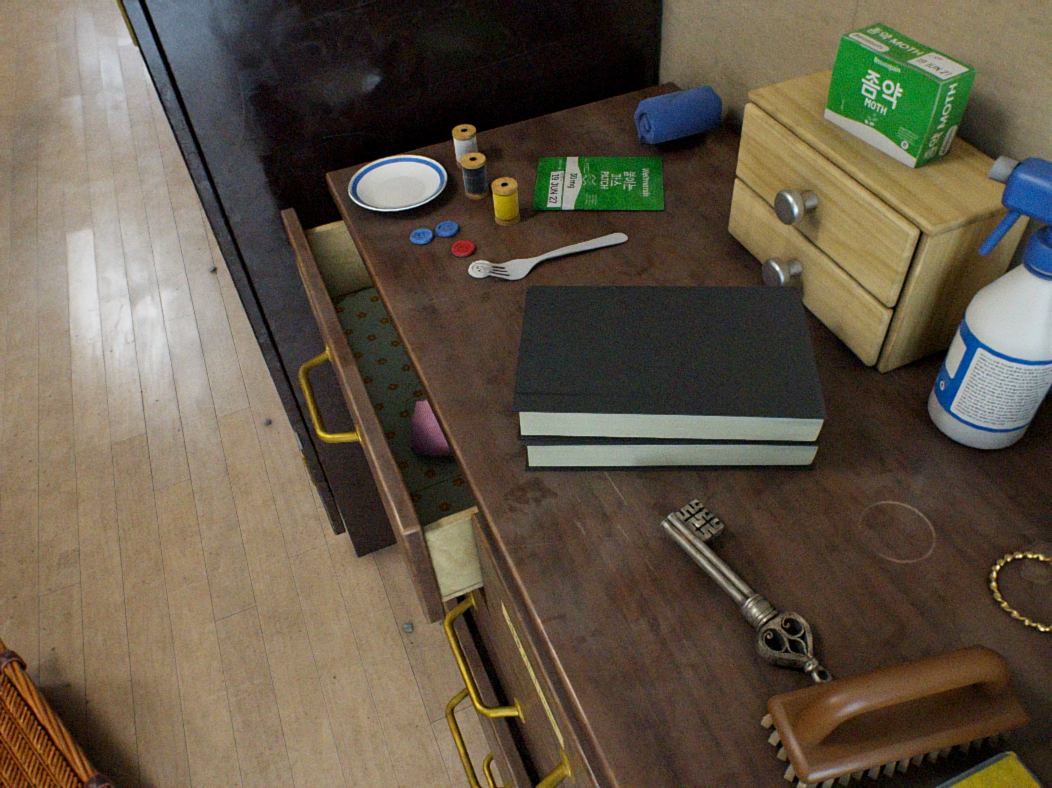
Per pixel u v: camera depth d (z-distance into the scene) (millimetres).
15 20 3501
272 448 1769
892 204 617
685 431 608
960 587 559
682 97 931
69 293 2183
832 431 658
